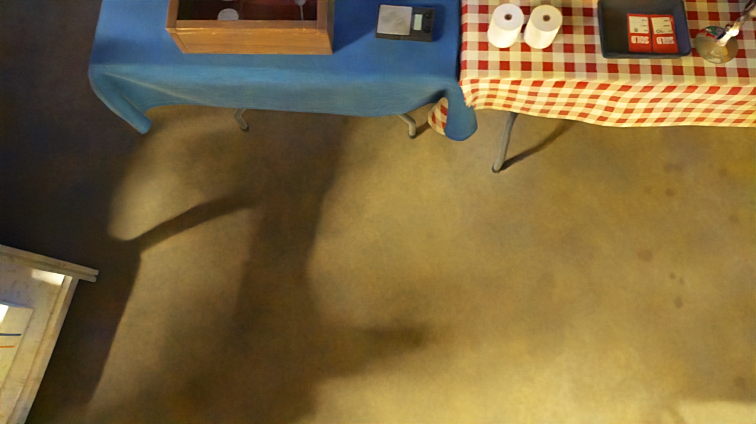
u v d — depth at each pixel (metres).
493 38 1.038
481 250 1.699
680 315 1.642
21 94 1.854
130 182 1.767
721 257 1.689
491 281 1.672
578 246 1.701
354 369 1.605
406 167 1.776
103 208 1.744
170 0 0.986
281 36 0.992
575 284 1.669
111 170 1.778
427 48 1.053
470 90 1.078
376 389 1.590
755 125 1.178
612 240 1.705
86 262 1.697
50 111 1.837
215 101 1.166
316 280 1.677
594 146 1.791
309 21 0.973
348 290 1.667
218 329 1.639
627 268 1.681
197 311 1.654
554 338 1.626
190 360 1.616
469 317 1.643
